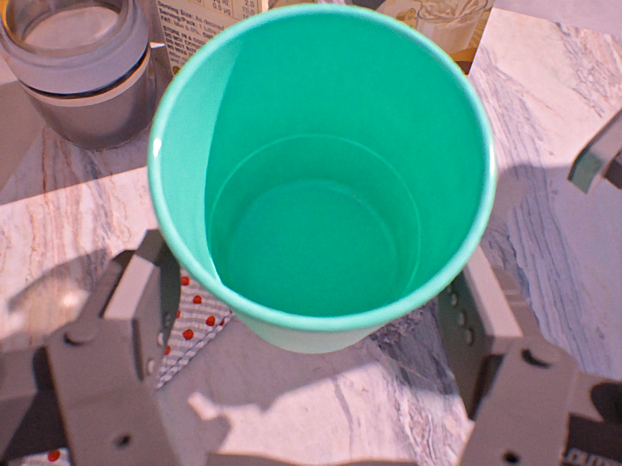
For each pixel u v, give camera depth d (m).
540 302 0.361
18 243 0.371
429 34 0.392
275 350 0.343
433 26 0.387
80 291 0.357
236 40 0.144
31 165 0.399
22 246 0.370
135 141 0.410
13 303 0.352
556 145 0.417
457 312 0.138
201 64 0.141
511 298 0.134
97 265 0.365
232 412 0.326
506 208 0.392
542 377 0.105
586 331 0.353
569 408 0.099
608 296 0.364
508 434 0.087
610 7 0.486
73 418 0.085
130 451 0.081
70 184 0.392
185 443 0.318
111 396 0.089
